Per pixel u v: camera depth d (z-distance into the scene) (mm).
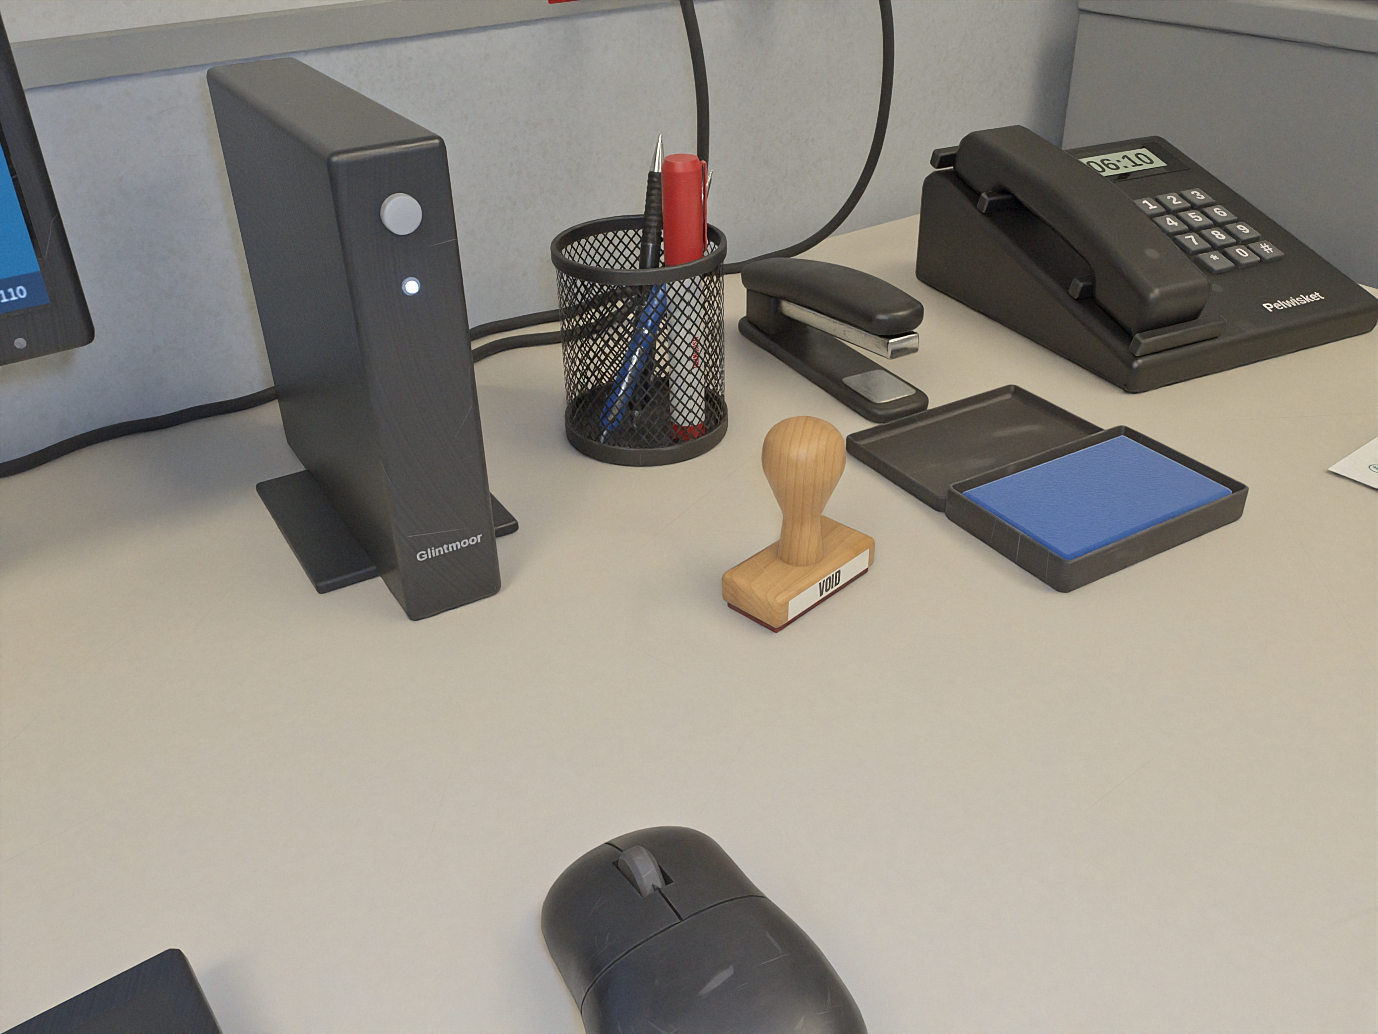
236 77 474
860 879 348
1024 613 458
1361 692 413
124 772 393
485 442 590
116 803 381
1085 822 365
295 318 480
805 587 450
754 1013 269
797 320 653
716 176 805
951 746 395
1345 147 774
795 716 410
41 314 408
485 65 676
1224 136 840
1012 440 573
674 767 390
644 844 325
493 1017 311
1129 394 620
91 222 590
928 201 733
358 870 355
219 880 353
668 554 499
